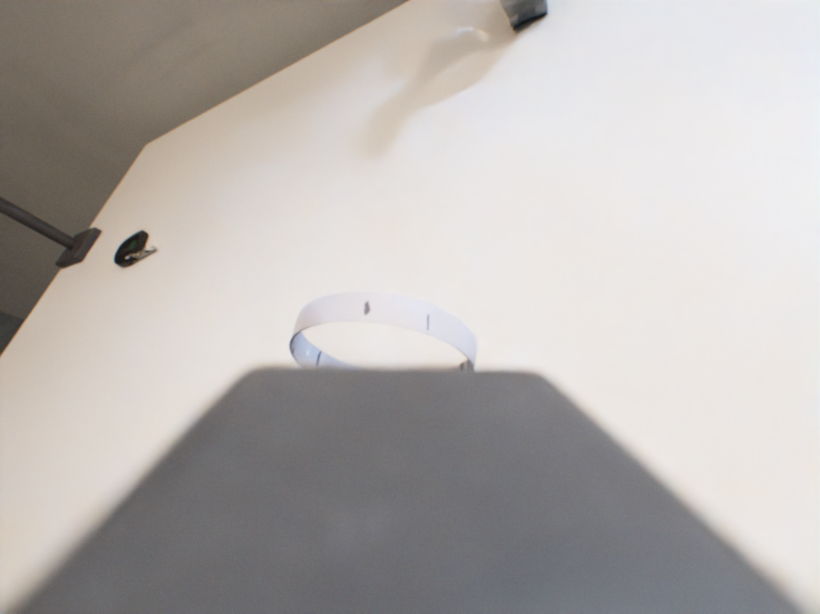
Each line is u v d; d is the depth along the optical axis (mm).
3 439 401
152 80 668
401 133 340
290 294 298
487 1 389
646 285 178
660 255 182
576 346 179
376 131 362
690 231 181
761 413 137
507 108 289
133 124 752
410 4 479
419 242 261
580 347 178
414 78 379
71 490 303
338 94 444
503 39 340
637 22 270
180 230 459
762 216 170
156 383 322
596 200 213
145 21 586
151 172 634
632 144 221
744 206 175
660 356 161
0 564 298
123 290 449
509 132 275
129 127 759
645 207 198
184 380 306
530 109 277
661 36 253
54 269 1293
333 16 553
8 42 637
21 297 1520
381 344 233
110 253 531
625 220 199
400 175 310
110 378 362
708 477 135
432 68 373
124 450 297
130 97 701
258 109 545
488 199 252
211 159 532
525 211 232
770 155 181
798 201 166
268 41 592
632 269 185
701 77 222
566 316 188
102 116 743
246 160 473
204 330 329
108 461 299
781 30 213
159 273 427
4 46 643
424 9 452
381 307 139
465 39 371
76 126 770
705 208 183
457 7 414
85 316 462
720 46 227
